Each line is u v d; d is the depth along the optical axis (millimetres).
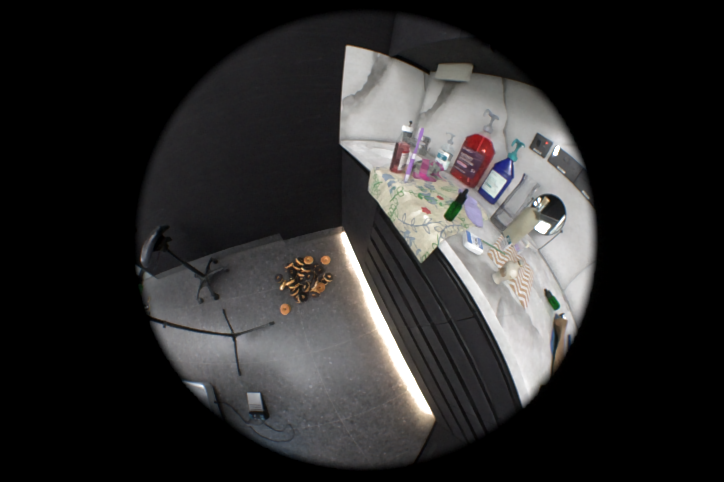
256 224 1014
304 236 1262
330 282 1099
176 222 464
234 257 1057
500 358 148
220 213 730
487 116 332
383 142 790
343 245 1358
